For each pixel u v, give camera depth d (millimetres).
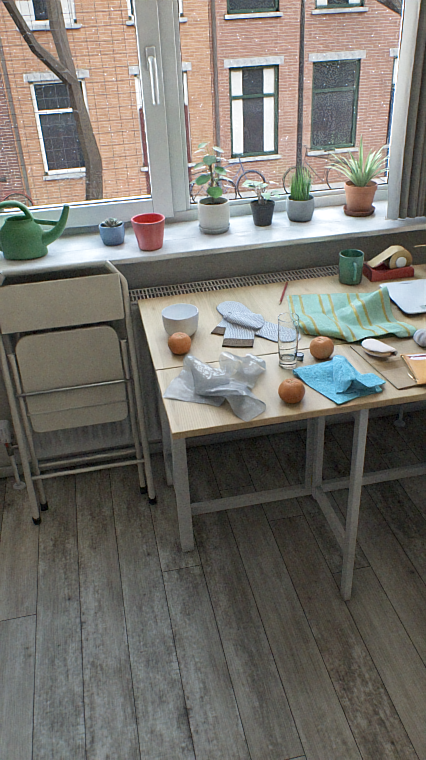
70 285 2031
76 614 1962
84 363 2143
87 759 1594
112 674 1787
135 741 1626
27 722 1680
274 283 2168
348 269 2100
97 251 2124
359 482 1720
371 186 2257
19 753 1613
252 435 2676
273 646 1841
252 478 2461
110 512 2335
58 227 2068
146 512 2327
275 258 2307
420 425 2703
